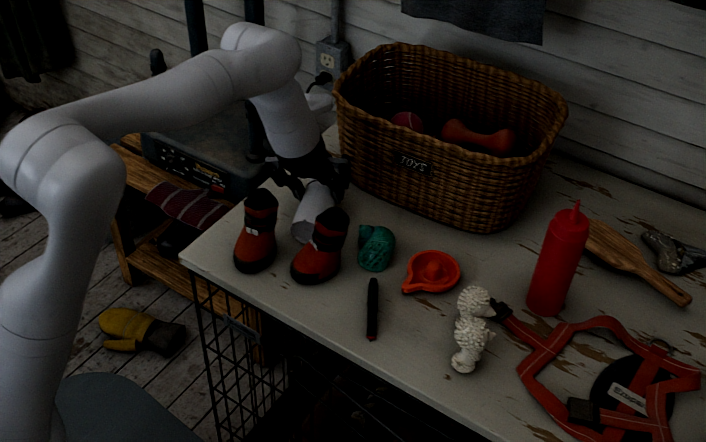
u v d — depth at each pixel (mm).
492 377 957
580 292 1074
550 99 1175
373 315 1007
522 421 909
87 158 664
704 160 1183
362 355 976
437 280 1072
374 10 1390
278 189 1226
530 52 1254
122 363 1714
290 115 966
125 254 1806
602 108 1230
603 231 1128
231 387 1677
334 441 1479
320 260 1050
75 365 1705
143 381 1679
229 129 1564
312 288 1063
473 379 954
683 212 1216
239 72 840
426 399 938
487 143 1239
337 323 1016
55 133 674
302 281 1059
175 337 1764
